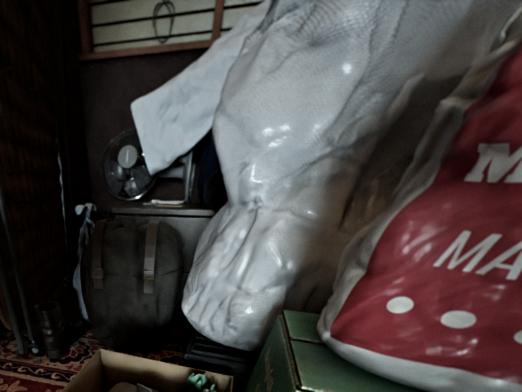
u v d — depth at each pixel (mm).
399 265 168
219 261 412
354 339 205
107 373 590
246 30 611
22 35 671
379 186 311
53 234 1104
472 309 151
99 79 892
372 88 277
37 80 787
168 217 810
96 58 857
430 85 252
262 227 356
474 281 147
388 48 262
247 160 331
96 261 663
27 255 817
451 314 159
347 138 294
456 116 134
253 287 388
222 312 449
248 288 392
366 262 184
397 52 264
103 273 686
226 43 628
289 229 338
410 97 256
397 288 173
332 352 252
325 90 272
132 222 682
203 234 507
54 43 868
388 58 267
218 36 770
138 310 747
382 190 315
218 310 454
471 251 143
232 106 315
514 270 134
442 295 158
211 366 525
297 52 275
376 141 284
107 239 658
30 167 791
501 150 120
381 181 309
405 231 159
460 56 242
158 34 848
